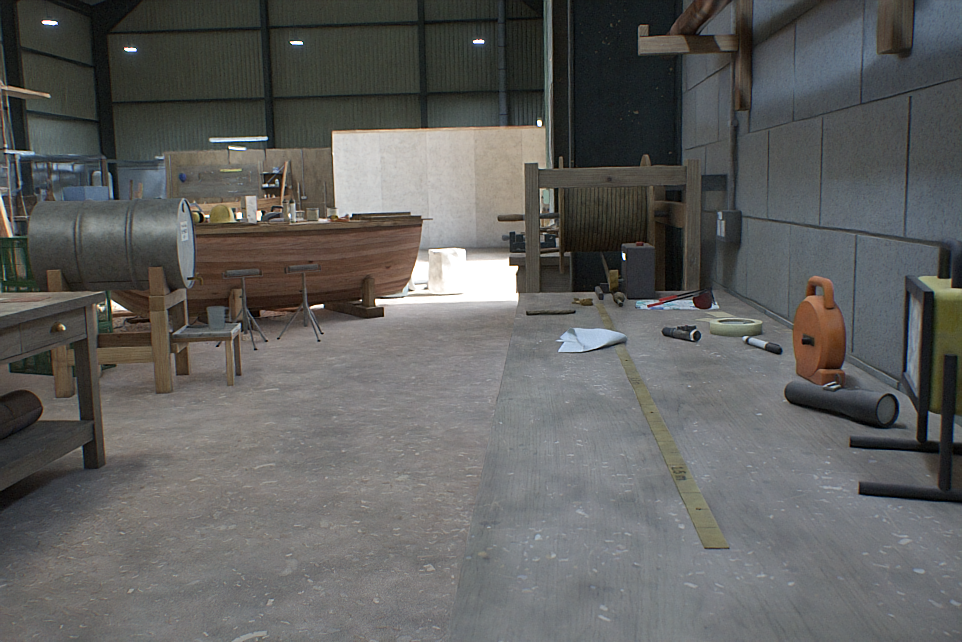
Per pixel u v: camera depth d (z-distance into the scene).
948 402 0.917
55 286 5.641
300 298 8.837
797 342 1.545
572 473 1.051
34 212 5.678
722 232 2.693
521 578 0.772
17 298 3.947
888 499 0.942
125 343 6.319
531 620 0.696
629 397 1.421
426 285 11.506
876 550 0.813
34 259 5.620
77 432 4.021
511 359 1.758
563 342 1.937
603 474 1.045
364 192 19.210
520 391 1.480
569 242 3.255
